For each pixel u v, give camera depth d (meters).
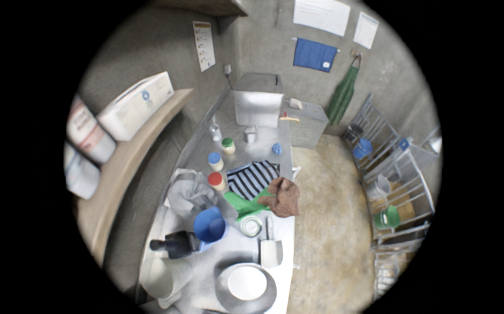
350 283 0.674
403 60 0.594
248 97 0.658
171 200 0.436
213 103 0.906
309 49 0.993
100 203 0.089
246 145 0.719
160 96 0.235
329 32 0.817
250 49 1.190
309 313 0.540
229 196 0.510
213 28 0.560
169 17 0.228
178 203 0.433
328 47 0.917
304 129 1.594
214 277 0.315
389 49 0.616
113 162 0.136
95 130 0.104
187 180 0.488
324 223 1.191
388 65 0.792
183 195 0.458
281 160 0.657
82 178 0.074
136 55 0.200
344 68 1.123
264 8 0.740
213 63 0.733
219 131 0.725
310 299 0.655
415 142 1.091
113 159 0.140
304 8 0.658
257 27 0.946
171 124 0.482
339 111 1.599
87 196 0.083
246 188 0.539
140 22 0.140
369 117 1.584
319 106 1.621
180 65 0.428
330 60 1.030
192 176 0.520
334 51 0.926
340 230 1.113
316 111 1.516
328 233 1.111
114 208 0.104
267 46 1.135
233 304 0.226
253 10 0.771
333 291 0.664
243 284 0.302
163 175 0.462
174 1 0.163
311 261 0.937
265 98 0.651
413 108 1.018
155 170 0.411
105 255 0.124
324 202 1.354
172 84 0.422
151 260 0.300
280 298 0.264
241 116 0.778
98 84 0.121
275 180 0.552
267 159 0.659
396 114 1.300
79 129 0.070
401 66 0.678
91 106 0.121
